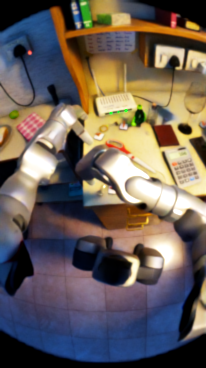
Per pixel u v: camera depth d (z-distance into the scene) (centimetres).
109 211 65.4
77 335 85.5
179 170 52.4
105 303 98.4
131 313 92.4
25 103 76.4
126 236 119.0
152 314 89.7
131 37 45.6
